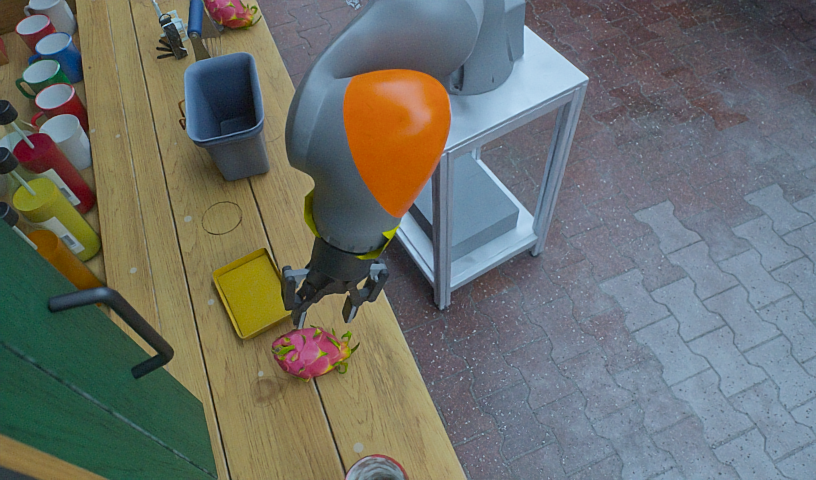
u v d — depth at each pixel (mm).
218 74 1083
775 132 2314
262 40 1313
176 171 1102
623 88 2503
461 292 1985
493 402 1766
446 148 1283
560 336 1874
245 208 1041
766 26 2685
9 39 1462
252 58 1060
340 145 539
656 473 1625
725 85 2479
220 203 1051
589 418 1720
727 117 2372
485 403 1765
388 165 541
